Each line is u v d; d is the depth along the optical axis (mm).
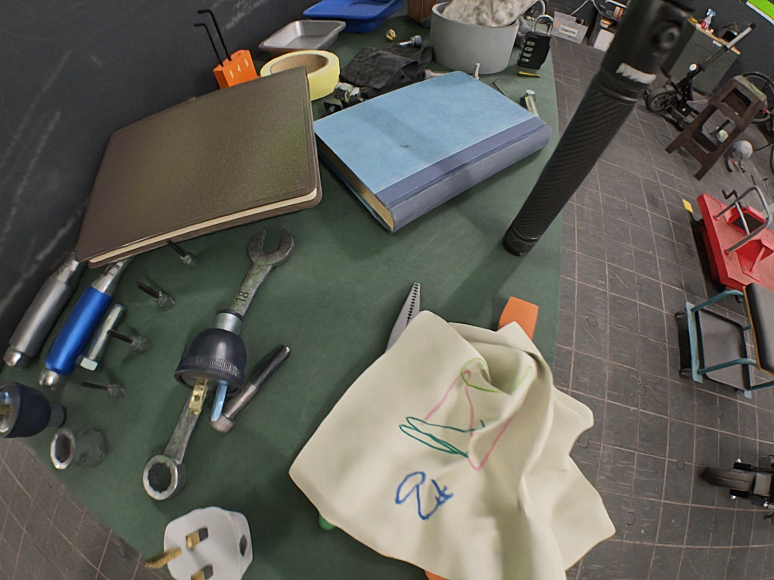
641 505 775
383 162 236
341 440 160
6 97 137
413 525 146
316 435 166
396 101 280
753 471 606
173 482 149
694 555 653
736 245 982
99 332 190
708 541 665
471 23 323
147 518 146
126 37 217
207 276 225
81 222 251
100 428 170
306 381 188
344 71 333
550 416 136
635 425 903
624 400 947
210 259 232
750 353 985
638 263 1214
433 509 150
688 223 1336
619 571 683
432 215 248
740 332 948
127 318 209
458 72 311
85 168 237
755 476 568
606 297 1138
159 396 182
